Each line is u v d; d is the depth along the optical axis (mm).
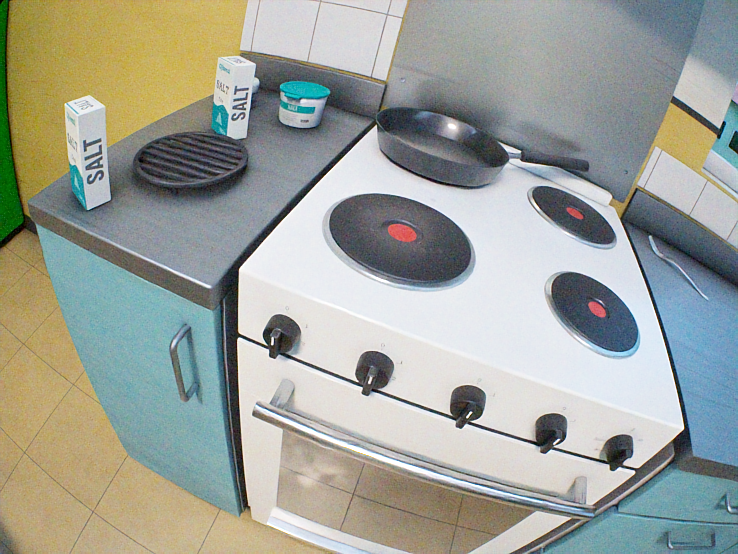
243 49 856
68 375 1152
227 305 468
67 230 436
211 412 587
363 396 479
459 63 768
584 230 675
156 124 667
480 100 803
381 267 464
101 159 429
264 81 882
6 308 1229
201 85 940
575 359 437
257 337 479
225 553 920
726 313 670
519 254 571
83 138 389
